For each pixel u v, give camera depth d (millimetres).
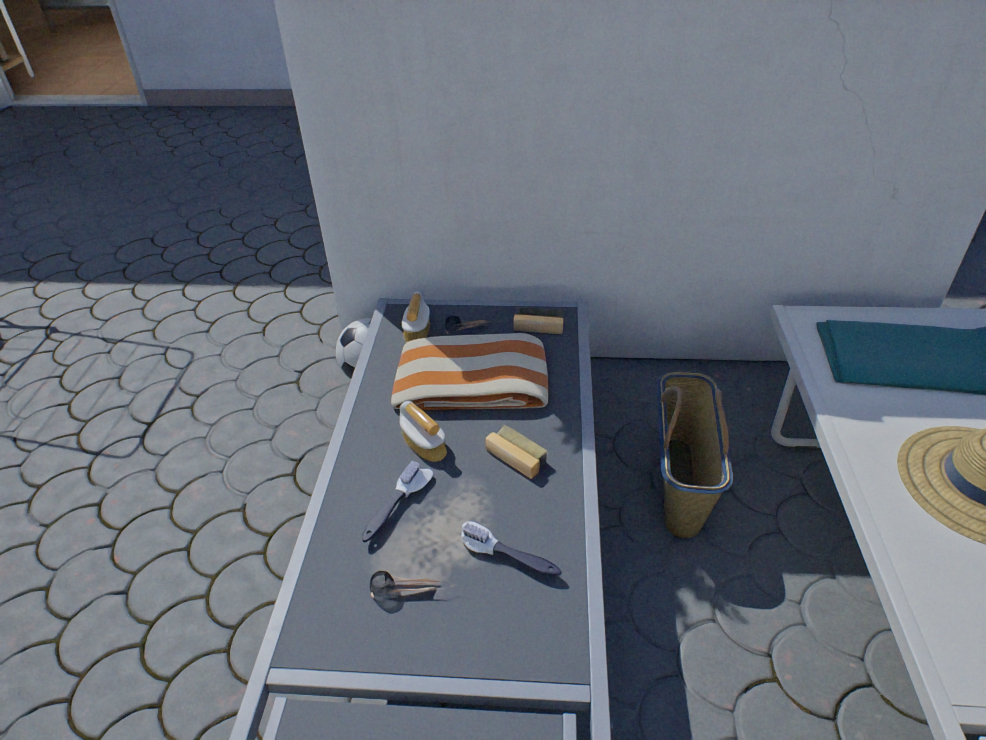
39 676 1593
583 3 1698
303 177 3555
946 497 1479
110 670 1599
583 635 1277
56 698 1553
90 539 1879
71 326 2625
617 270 2168
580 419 1702
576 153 1938
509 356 1794
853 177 1928
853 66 1747
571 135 1907
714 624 1645
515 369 1758
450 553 1420
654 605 1686
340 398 2280
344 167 2012
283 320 2618
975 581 1340
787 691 1521
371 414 1736
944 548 1397
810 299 2186
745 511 1891
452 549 1426
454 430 1686
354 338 2187
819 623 1639
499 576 1376
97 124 4191
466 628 1294
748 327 2270
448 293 2266
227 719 1508
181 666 1602
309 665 1248
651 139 1899
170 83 4310
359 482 1569
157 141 3965
